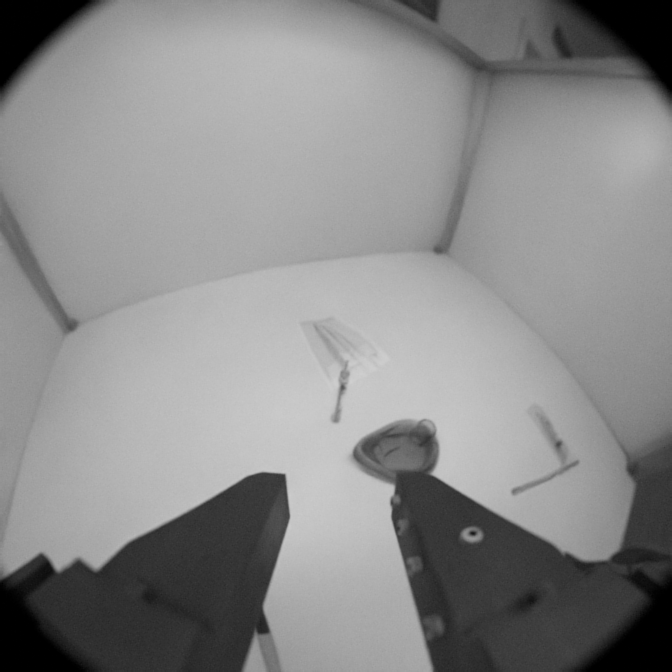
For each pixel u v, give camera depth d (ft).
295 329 1.639
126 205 1.136
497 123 1.373
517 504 0.820
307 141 1.450
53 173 0.567
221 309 1.727
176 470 0.878
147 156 0.976
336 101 1.235
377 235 2.413
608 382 1.118
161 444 0.951
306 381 1.354
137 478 0.780
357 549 0.739
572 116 0.672
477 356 1.604
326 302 1.877
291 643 0.372
